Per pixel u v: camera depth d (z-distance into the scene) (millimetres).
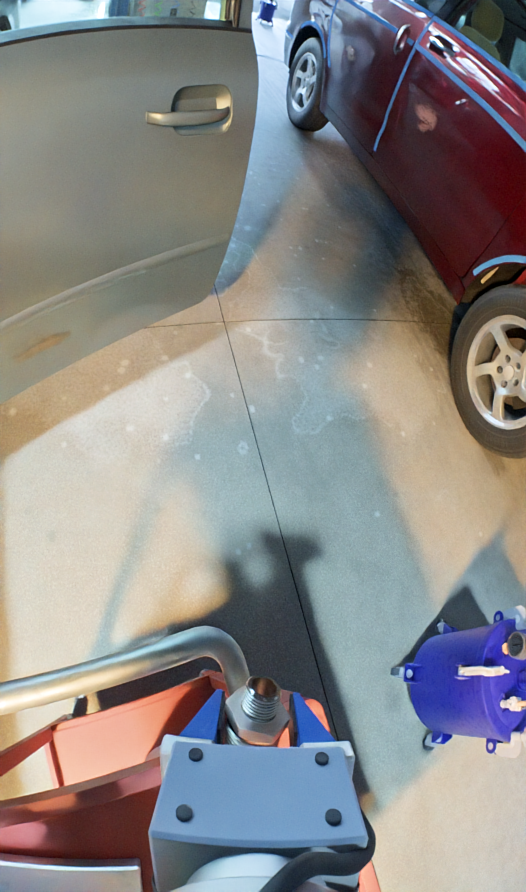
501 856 904
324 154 2630
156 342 1369
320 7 1976
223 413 1330
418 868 847
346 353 1657
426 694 975
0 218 466
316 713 267
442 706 906
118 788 205
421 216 1731
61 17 3081
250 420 1357
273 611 1097
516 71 5306
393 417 1584
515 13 1714
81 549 996
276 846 89
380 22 1540
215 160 693
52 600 913
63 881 166
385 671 1113
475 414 1637
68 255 614
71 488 1056
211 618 1035
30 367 770
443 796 972
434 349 1908
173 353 1372
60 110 430
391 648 1152
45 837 186
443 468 1559
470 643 901
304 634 1094
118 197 604
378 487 1405
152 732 674
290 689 1012
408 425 1595
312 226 2046
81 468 1091
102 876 176
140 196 636
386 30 1528
